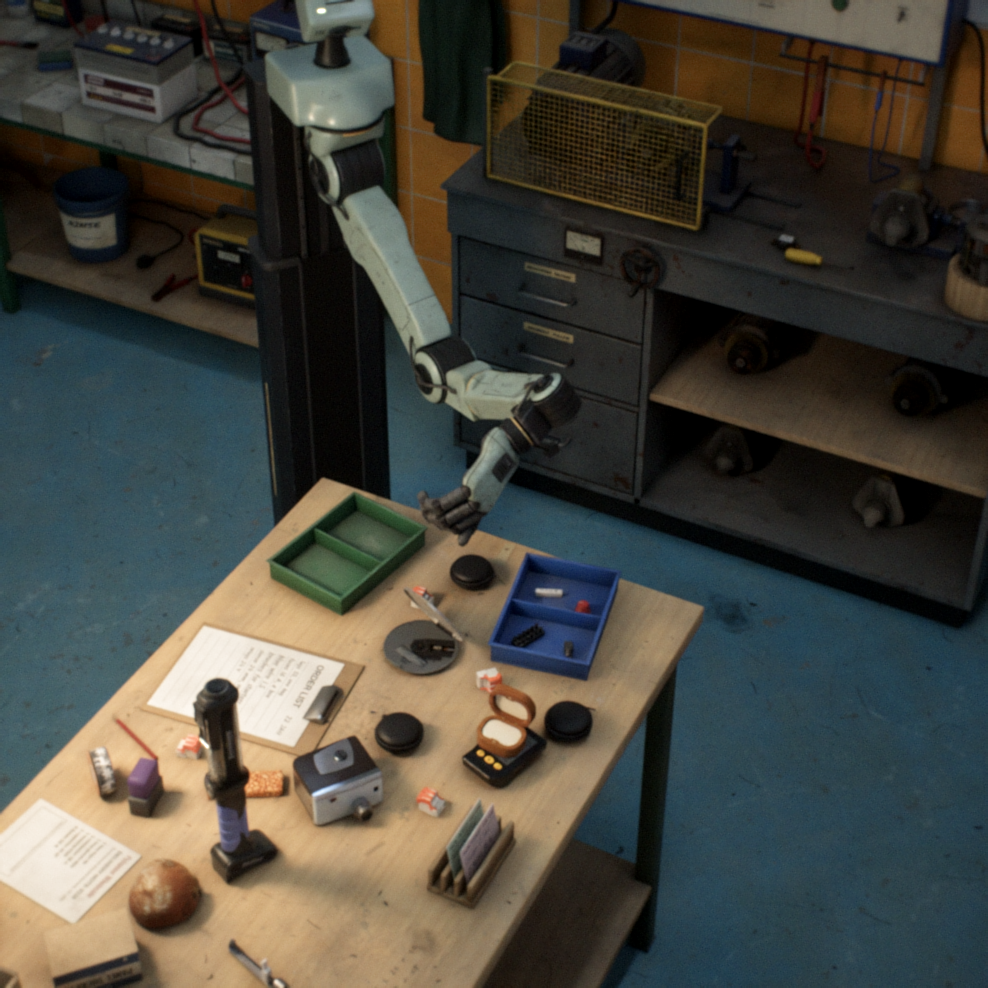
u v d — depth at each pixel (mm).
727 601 4373
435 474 4788
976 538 4396
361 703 2870
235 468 4807
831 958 3512
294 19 4831
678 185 3977
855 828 3784
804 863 3706
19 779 3890
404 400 5070
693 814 3814
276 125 3255
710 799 3849
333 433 3687
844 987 3457
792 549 4367
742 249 4014
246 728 2816
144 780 2638
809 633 4280
